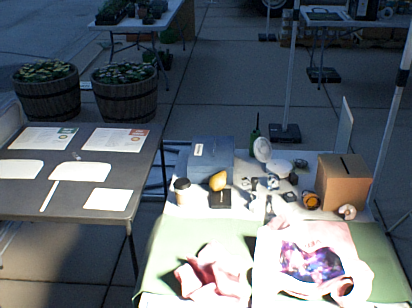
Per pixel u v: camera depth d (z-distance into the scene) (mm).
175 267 1225
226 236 1338
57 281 2113
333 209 1439
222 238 1331
